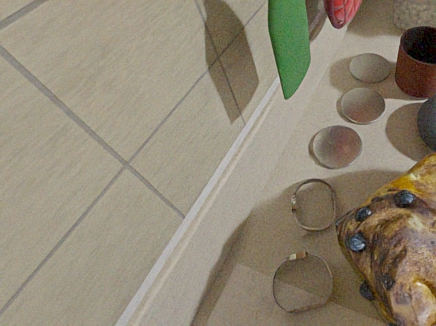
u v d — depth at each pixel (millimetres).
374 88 503
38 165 147
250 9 281
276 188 399
